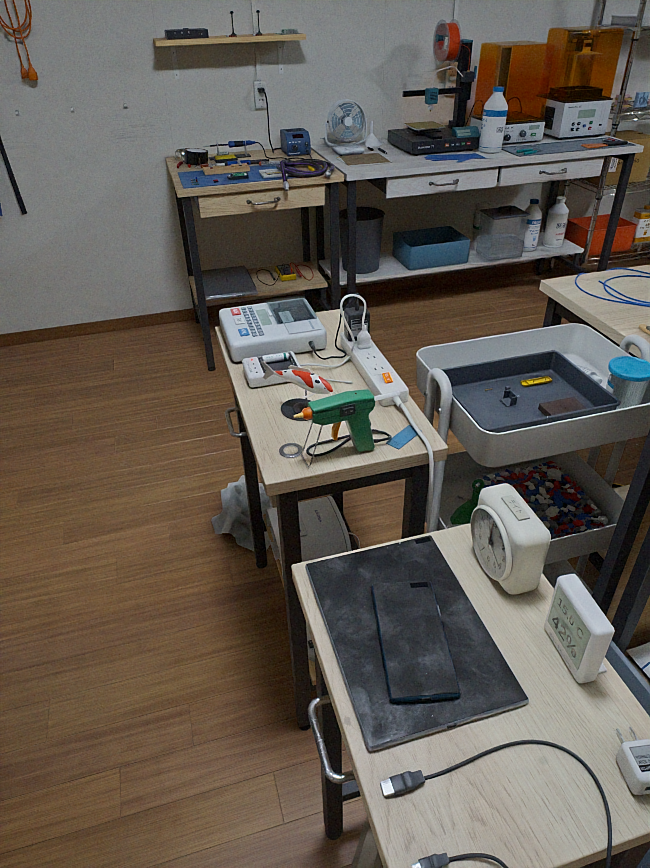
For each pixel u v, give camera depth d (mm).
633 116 3063
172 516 1890
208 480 2024
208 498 1953
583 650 608
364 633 678
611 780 556
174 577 1693
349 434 978
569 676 639
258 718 1361
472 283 3299
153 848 1159
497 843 517
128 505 1935
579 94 2628
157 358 2704
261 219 2837
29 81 2311
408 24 2558
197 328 2935
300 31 2464
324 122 2679
